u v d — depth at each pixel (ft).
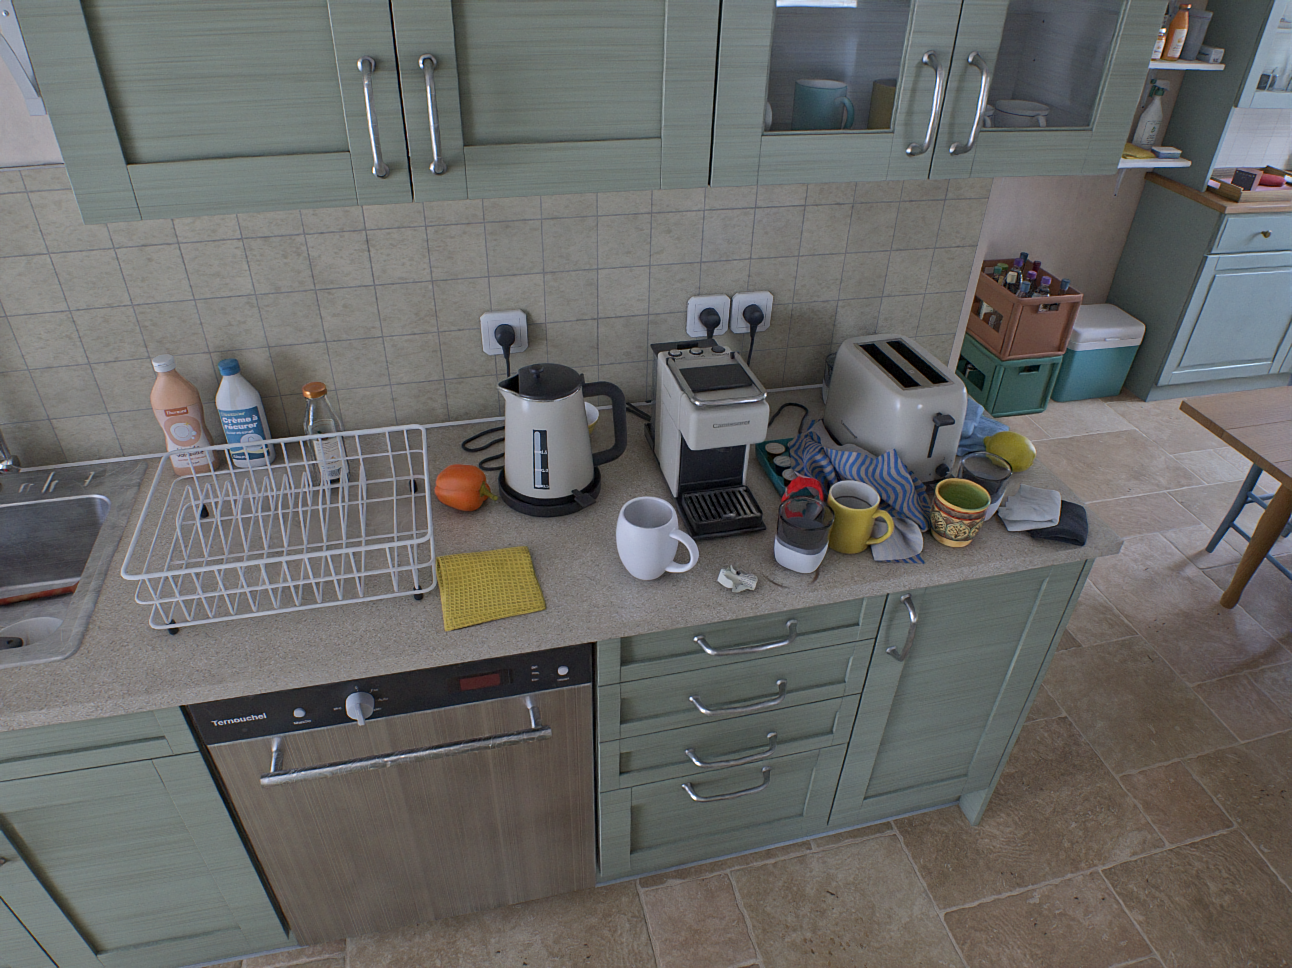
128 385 4.897
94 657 3.856
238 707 4.048
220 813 4.432
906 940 5.875
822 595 4.407
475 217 4.857
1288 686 7.857
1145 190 11.717
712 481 4.917
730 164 3.962
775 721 5.157
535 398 4.484
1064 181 11.417
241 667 3.847
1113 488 10.441
